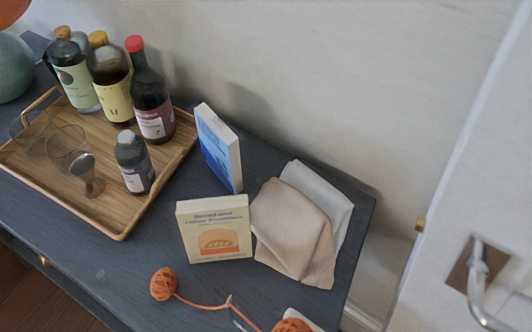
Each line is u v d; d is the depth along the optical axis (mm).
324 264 738
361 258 1060
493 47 546
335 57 703
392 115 713
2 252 1539
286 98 843
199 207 647
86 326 1365
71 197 842
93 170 803
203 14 824
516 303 559
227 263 749
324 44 698
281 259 739
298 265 725
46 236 797
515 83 374
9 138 961
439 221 542
